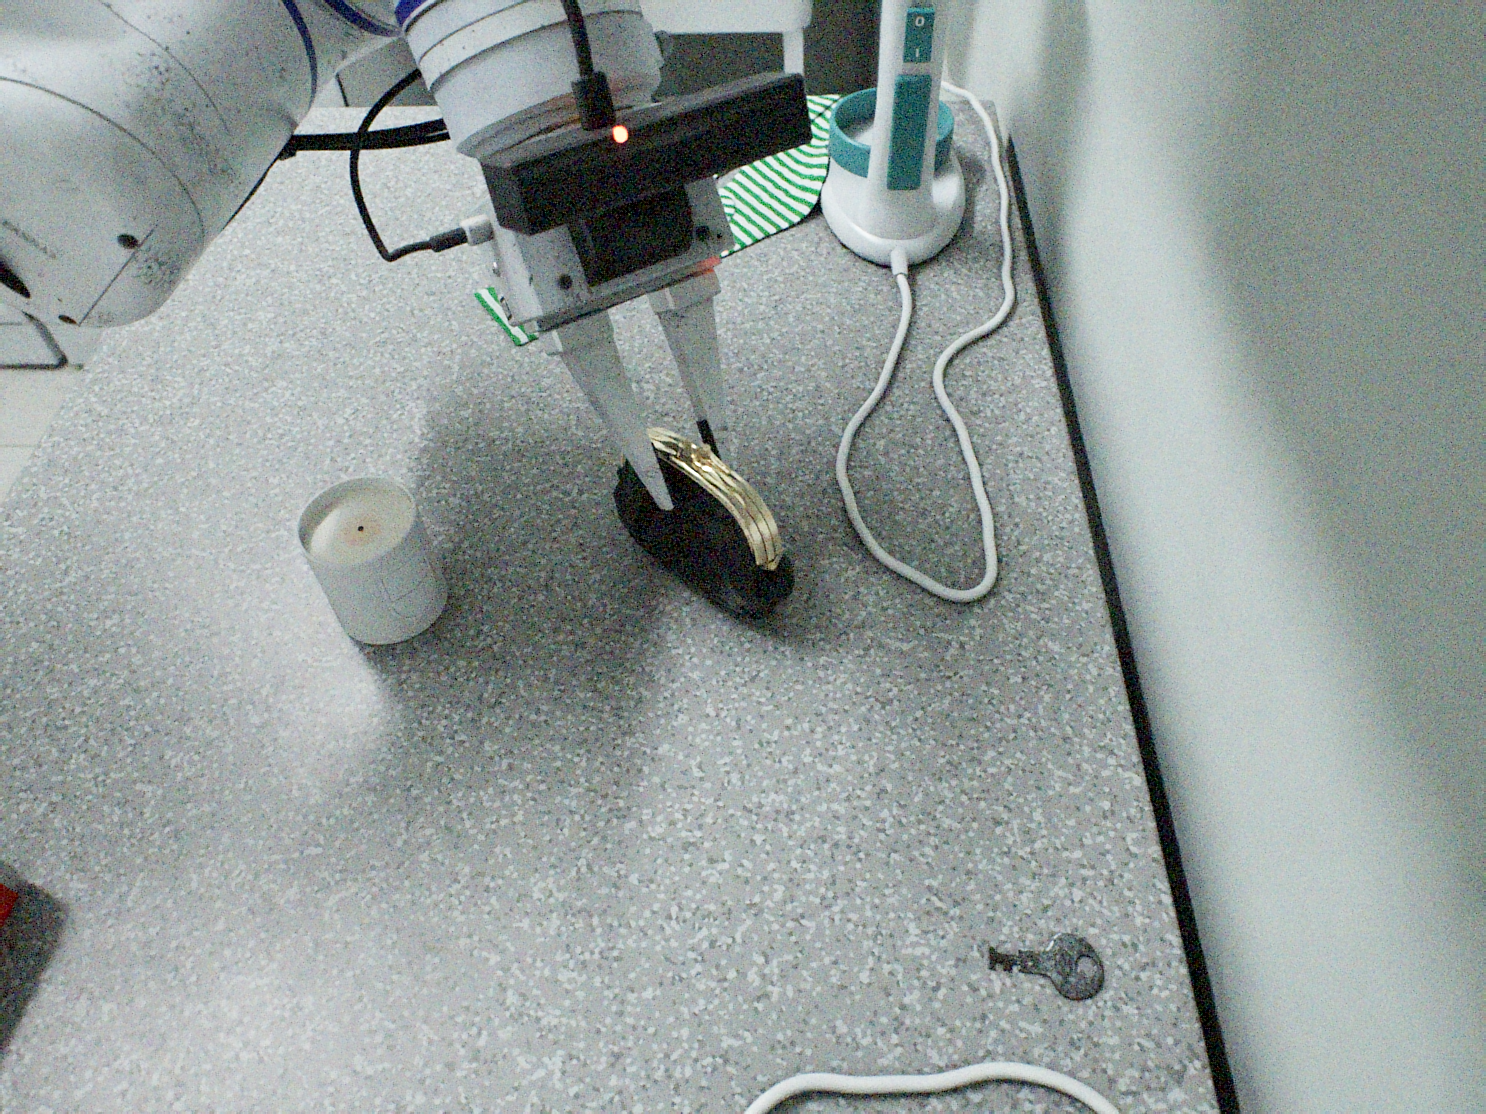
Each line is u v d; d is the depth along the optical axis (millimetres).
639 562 574
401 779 498
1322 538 361
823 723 510
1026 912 451
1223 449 443
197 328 707
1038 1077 406
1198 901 467
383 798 492
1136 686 551
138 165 363
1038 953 439
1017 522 584
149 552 588
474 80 431
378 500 531
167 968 447
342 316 711
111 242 371
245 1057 424
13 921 461
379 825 484
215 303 723
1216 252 451
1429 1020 299
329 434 642
